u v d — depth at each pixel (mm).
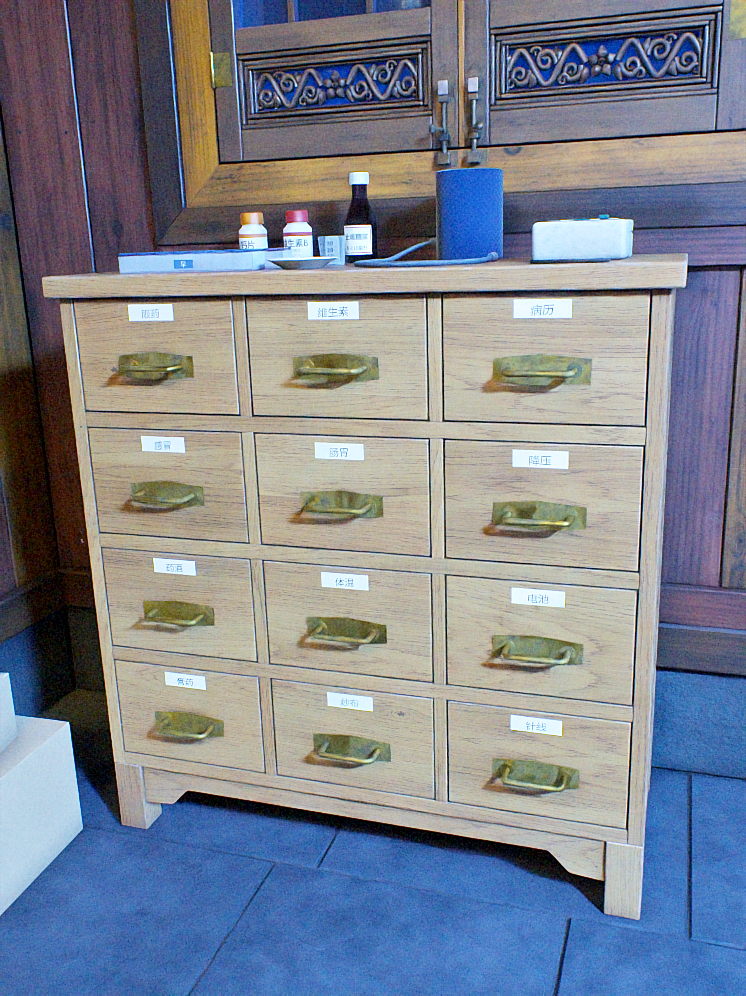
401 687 1340
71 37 1674
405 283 1169
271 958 1276
